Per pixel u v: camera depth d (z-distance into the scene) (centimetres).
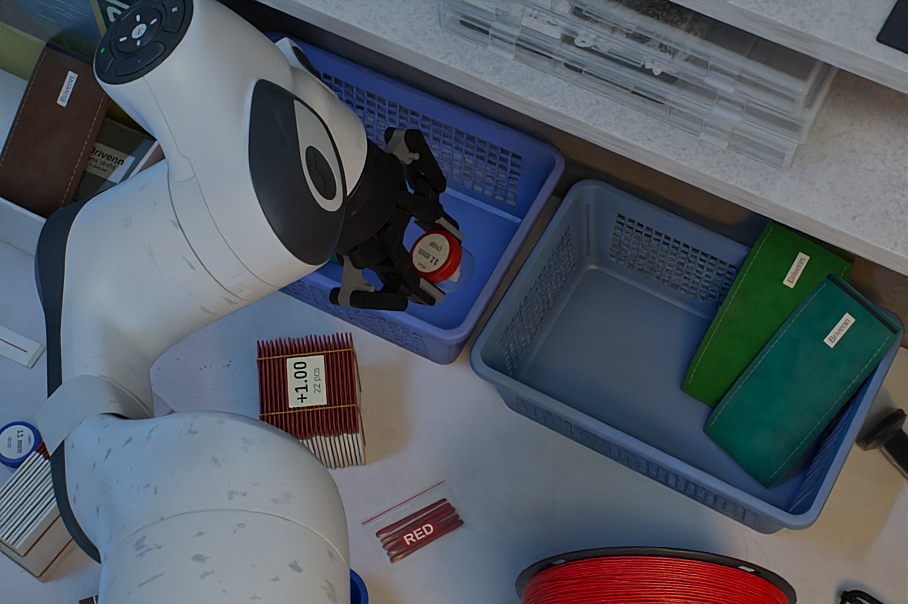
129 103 90.0
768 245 133.2
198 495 69.7
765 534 133.1
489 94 103.2
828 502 134.4
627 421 138.0
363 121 148.5
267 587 66.9
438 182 115.1
